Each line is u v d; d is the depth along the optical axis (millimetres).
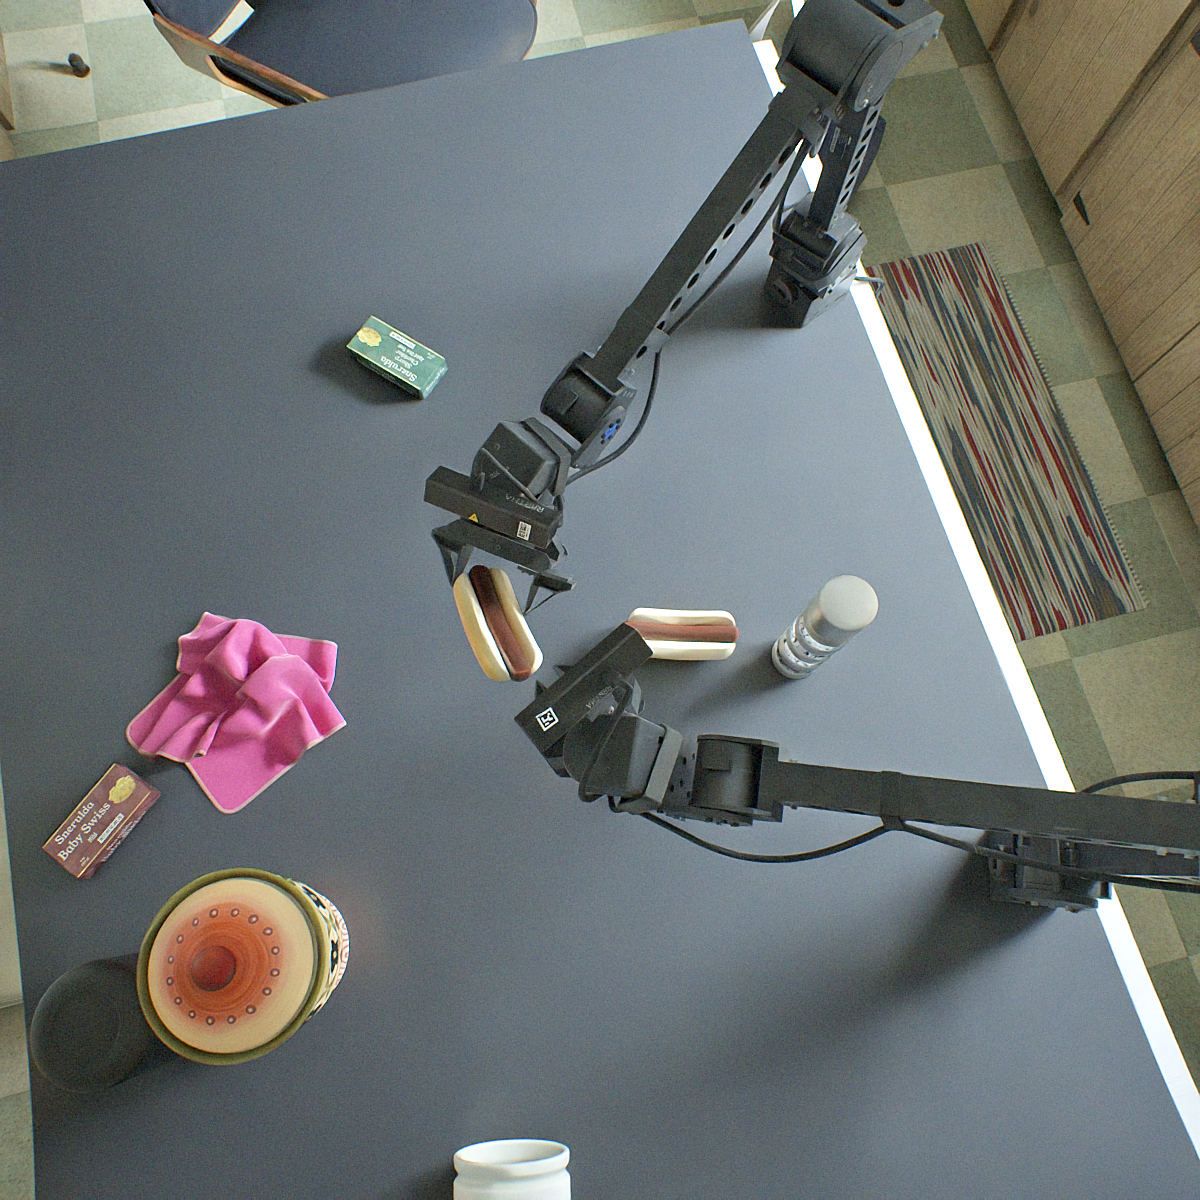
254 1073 1092
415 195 1439
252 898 945
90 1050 929
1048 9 2129
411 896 1152
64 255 1395
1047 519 2145
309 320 1374
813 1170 1078
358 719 1211
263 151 1455
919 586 1281
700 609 1264
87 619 1240
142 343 1357
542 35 2510
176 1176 1061
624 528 1295
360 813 1178
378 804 1182
